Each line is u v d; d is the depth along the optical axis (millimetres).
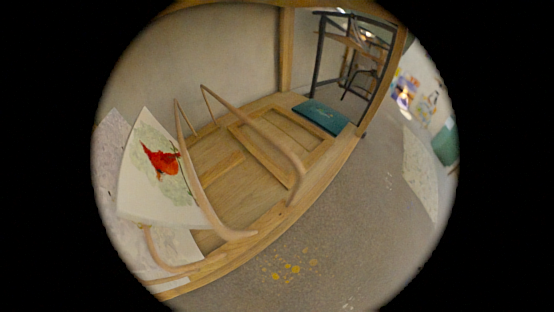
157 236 128
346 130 533
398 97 1339
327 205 437
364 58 1031
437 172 442
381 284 152
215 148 461
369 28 373
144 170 118
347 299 163
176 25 129
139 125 141
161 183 151
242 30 324
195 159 428
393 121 878
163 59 202
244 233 149
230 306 170
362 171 525
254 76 575
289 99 695
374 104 348
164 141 251
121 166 64
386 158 573
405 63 783
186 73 321
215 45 314
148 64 163
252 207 329
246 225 296
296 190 182
